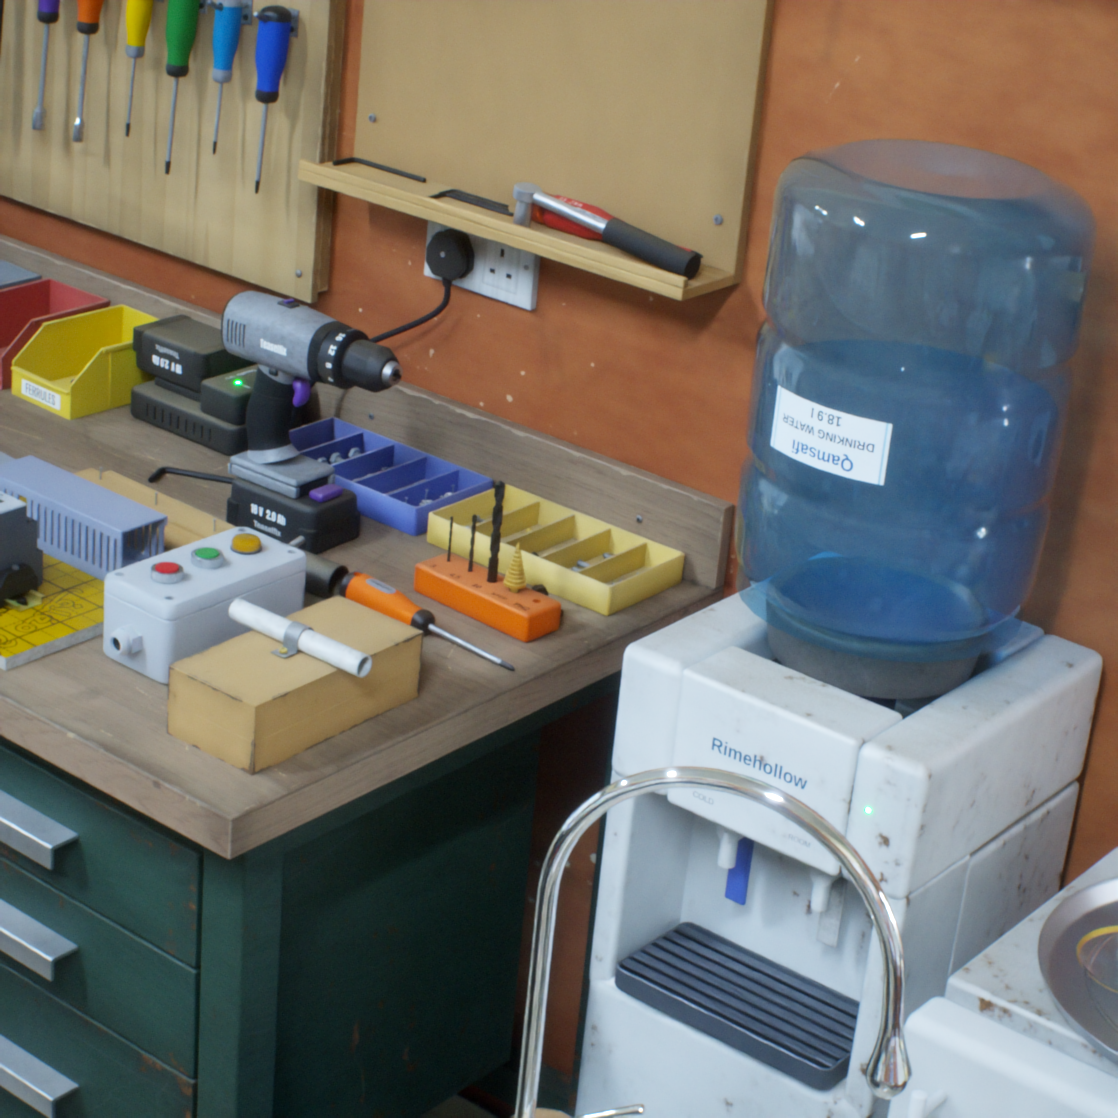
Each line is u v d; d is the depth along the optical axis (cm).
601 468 258.7
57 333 288.1
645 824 227.4
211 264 285.5
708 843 233.9
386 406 275.3
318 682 213.5
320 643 215.5
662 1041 228.9
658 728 219.2
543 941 157.6
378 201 257.5
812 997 229.9
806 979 229.9
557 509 262.4
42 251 306.2
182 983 221.6
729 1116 226.2
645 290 252.0
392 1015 246.4
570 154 251.4
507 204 257.8
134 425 280.5
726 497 252.5
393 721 221.6
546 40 249.4
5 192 305.0
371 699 220.5
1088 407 224.4
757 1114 224.0
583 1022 275.5
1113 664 229.7
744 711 212.8
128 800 211.1
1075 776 230.6
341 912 234.0
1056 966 191.5
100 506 240.4
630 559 254.6
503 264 261.4
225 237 282.9
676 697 217.4
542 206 247.6
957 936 219.9
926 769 203.8
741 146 238.4
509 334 264.6
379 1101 249.4
